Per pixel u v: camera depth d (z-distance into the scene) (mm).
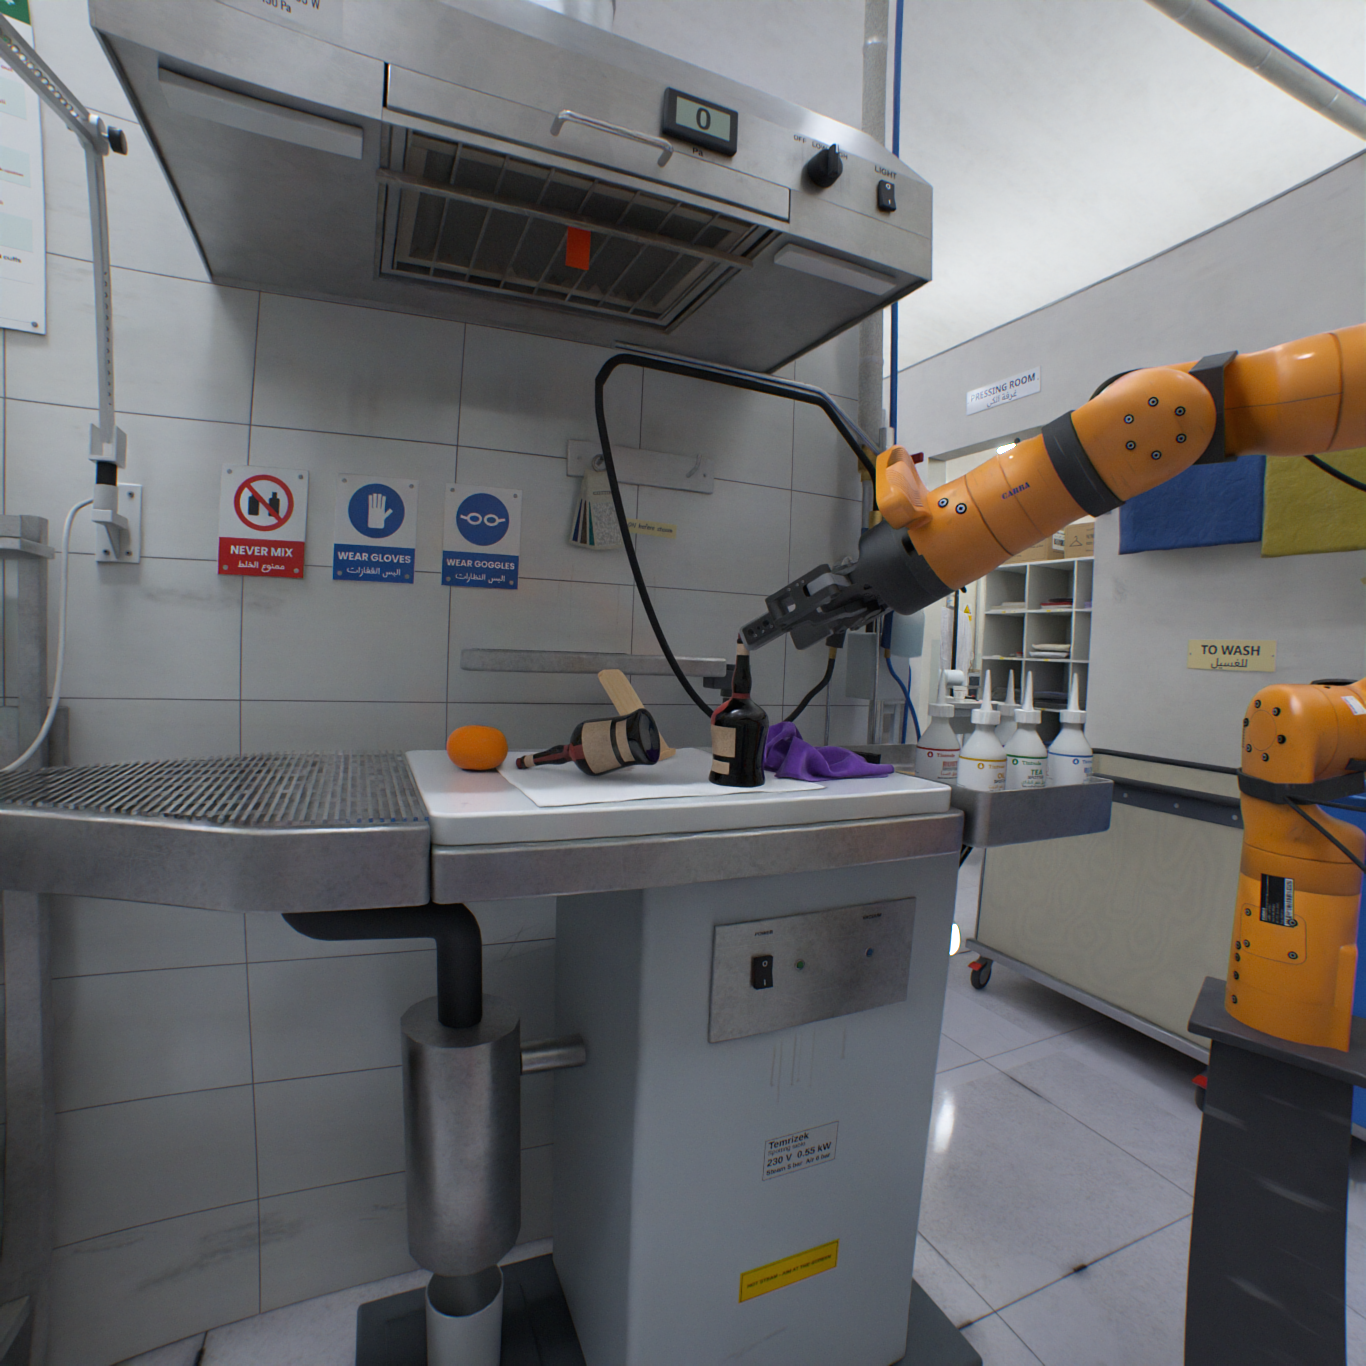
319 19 616
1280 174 3539
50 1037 900
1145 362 2451
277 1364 992
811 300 1008
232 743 1013
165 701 974
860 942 861
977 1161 1484
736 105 805
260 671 1023
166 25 573
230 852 539
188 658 983
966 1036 2032
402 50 645
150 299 931
